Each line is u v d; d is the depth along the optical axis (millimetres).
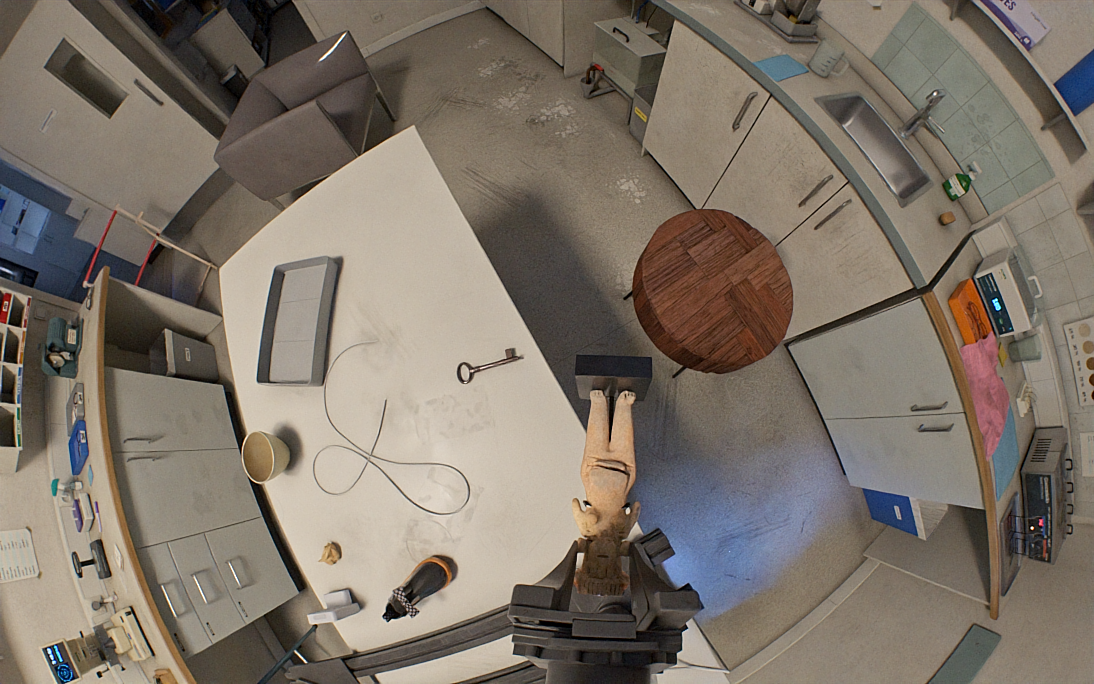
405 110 1740
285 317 573
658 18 1347
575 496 520
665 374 1446
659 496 1368
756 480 1362
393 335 567
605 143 1642
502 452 533
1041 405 443
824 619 1134
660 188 1589
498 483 525
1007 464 465
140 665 402
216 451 1164
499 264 1540
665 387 1437
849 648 876
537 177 1612
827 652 944
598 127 1663
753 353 1028
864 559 1259
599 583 226
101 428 559
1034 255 388
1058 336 360
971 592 551
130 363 1086
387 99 1772
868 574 1159
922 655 563
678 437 1404
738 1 729
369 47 1825
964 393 535
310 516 519
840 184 707
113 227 1143
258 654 1070
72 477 500
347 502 523
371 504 522
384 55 1882
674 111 1160
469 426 540
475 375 552
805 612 1235
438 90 1760
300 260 554
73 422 556
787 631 1221
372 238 599
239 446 1390
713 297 1059
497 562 505
